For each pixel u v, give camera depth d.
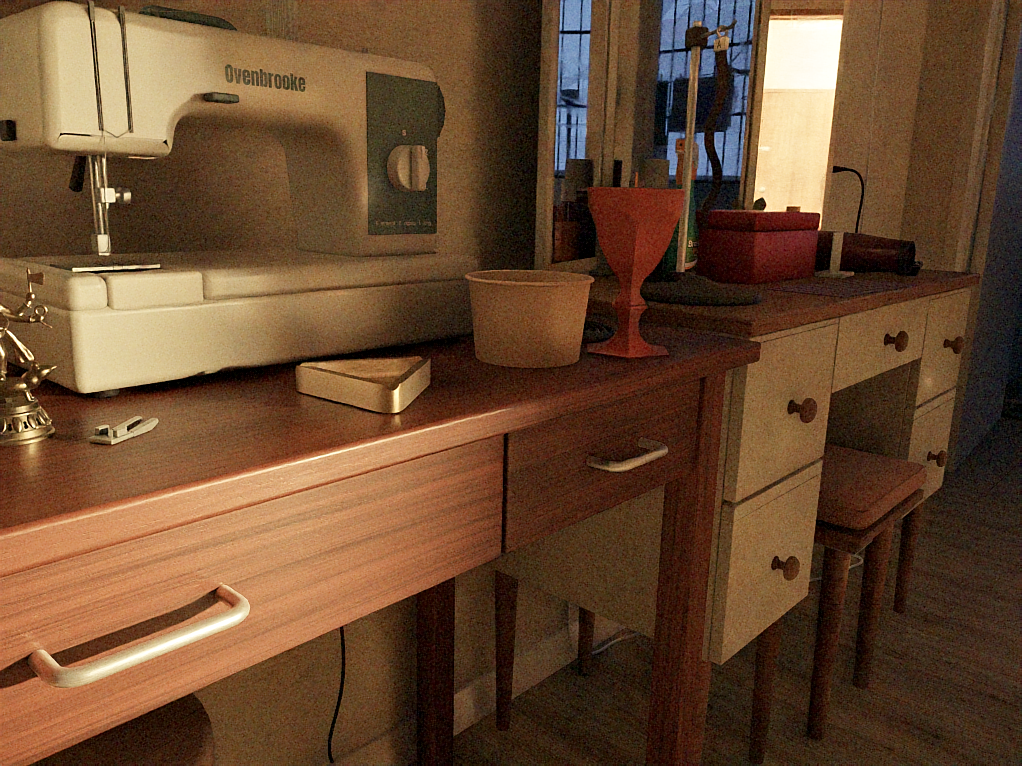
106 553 0.415
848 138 2.213
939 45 2.490
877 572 1.497
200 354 0.605
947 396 1.686
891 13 2.288
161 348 0.583
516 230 1.305
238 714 1.068
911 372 1.524
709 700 1.507
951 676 1.604
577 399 0.640
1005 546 2.222
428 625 1.215
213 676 0.474
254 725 1.090
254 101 0.644
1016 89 2.592
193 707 0.721
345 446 0.481
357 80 0.710
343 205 0.742
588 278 0.742
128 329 0.563
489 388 0.627
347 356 0.733
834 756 1.364
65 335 0.543
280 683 1.110
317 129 0.708
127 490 0.400
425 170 0.762
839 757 1.362
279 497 0.452
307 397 0.586
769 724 1.443
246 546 0.476
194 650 0.462
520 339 0.696
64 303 0.537
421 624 1.226
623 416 0.747
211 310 0.606
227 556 0.467
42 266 0.596
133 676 0.437
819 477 1.223
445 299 0.778
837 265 1.538
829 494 1.302
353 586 0.541
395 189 0.758
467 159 1.202
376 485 0.541
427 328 0.767
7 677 0.390
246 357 0.633
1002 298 3.048
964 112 2.472
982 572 2.061
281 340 0.654
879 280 1.431
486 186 1.240
